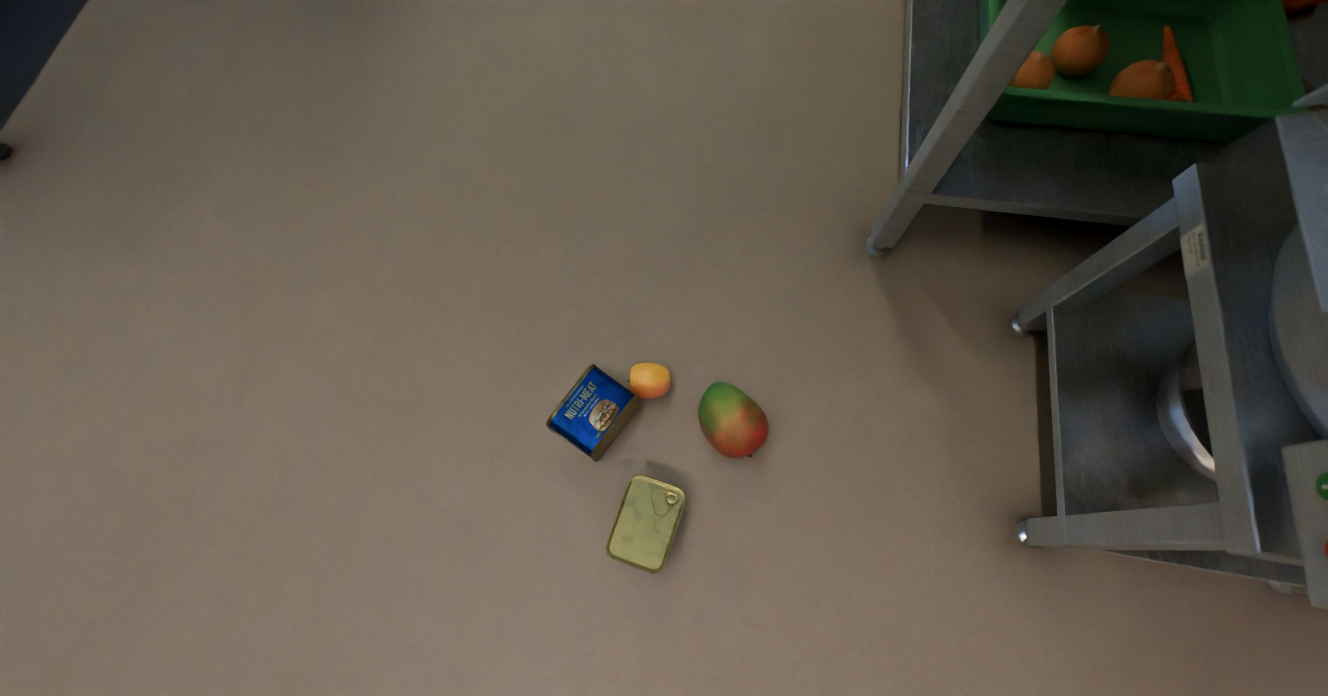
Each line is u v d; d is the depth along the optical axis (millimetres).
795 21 1159
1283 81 742
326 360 966
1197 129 773
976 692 748
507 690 782
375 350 967
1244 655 745
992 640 767
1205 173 571
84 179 1130
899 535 819
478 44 1190
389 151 1108
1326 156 357
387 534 862
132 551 877
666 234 1009
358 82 1174
